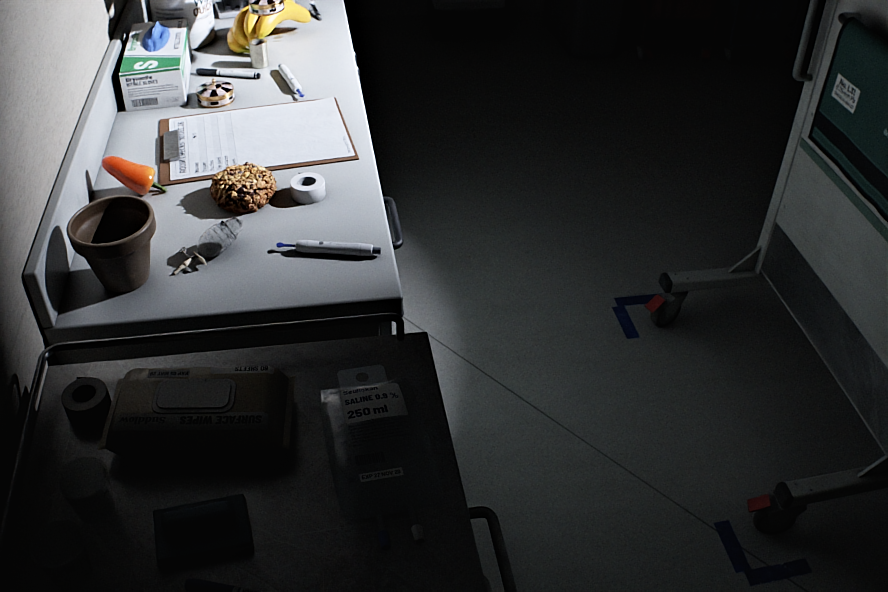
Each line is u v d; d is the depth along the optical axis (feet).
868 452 6.746
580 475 6.541
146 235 3.386
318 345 3.241
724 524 6.186
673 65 12.617
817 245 6.667
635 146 10.585
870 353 6.053
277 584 2.434
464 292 8.236
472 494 6.376
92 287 3.566
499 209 9.368
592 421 6.984
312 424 2.930
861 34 5.427
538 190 9.697
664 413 7.070
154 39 4.964
